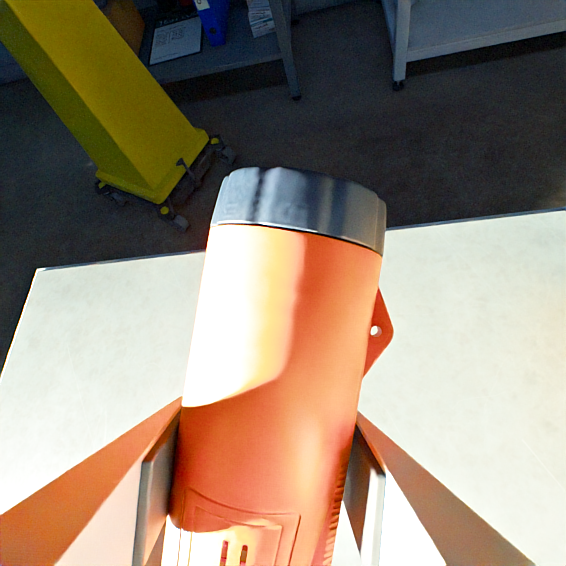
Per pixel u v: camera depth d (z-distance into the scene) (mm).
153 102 1064
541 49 1274
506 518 149
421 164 1172
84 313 238
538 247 194
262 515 63
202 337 69
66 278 255
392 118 1282
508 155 1118
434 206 1096
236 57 1297
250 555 64
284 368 62
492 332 181
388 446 73
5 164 1654
